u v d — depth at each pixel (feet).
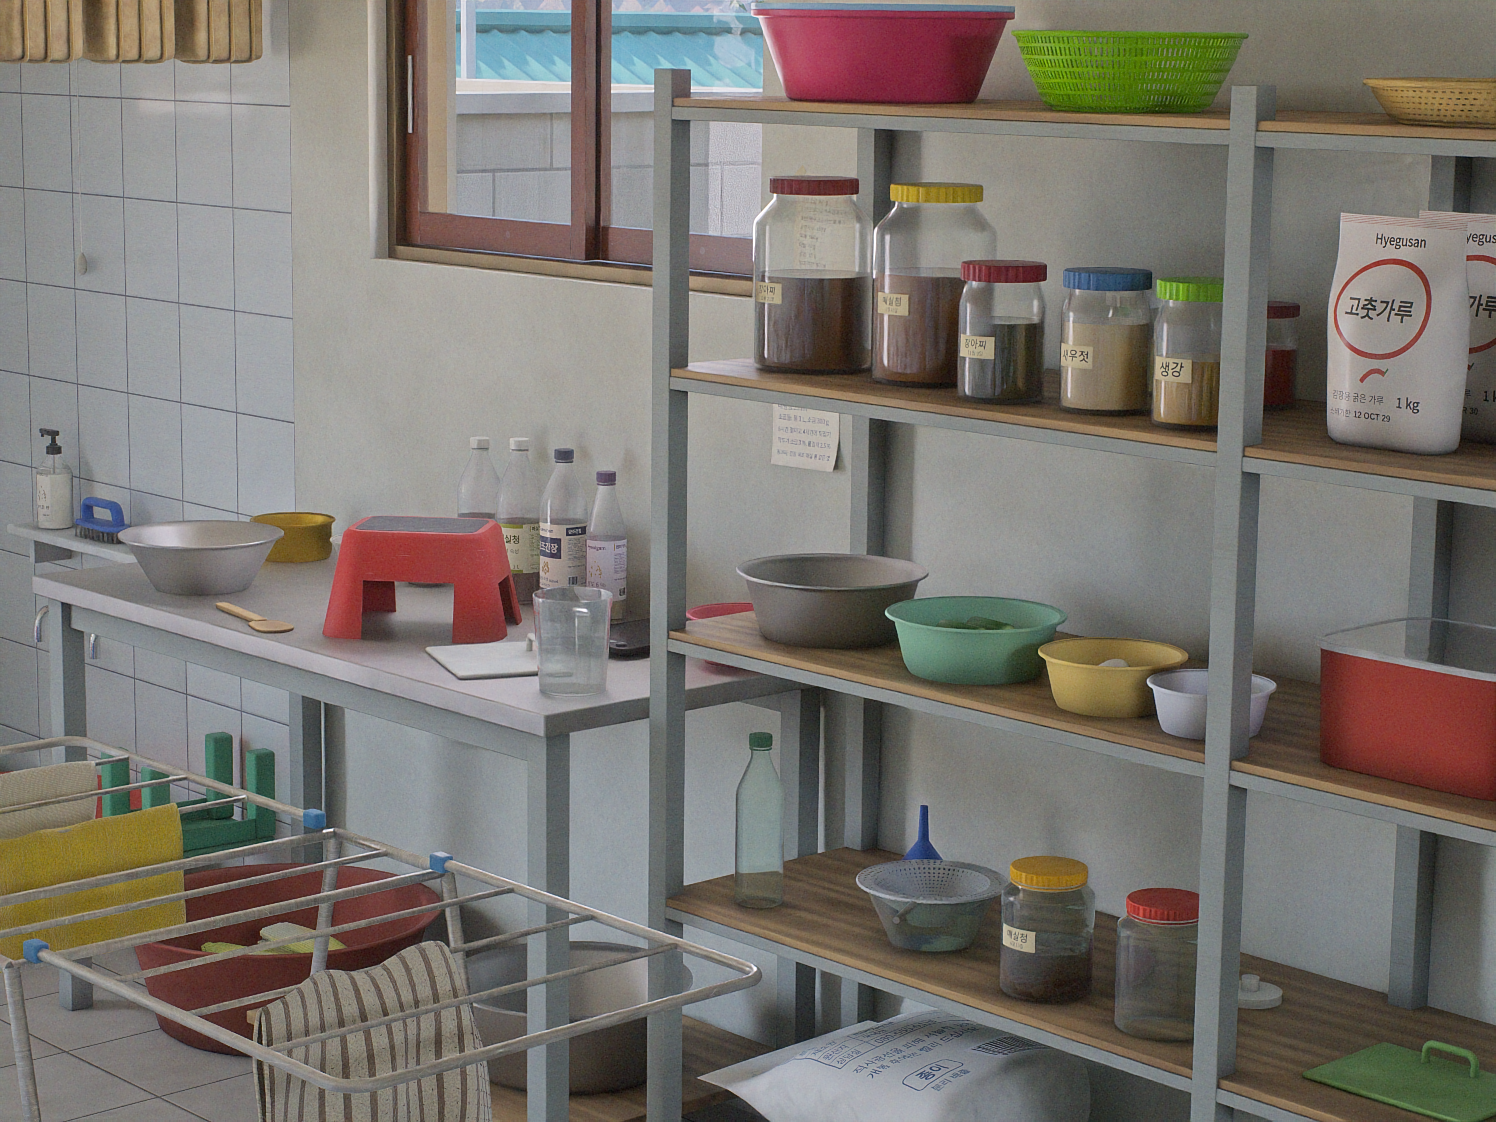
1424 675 11.490
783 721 15.709
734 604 15.870
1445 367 11.468
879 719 15.462
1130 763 14.302
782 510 15.878
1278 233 13.338
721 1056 16.113
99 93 20.370
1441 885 13.077
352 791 19.068
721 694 15.121
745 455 16.043
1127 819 14.354
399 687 15.190
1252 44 13.331
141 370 20.360
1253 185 11.576
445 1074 9.295
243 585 17.338
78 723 17.890
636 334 16.585
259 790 19.363
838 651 13.954
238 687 19.904
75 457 21.117
